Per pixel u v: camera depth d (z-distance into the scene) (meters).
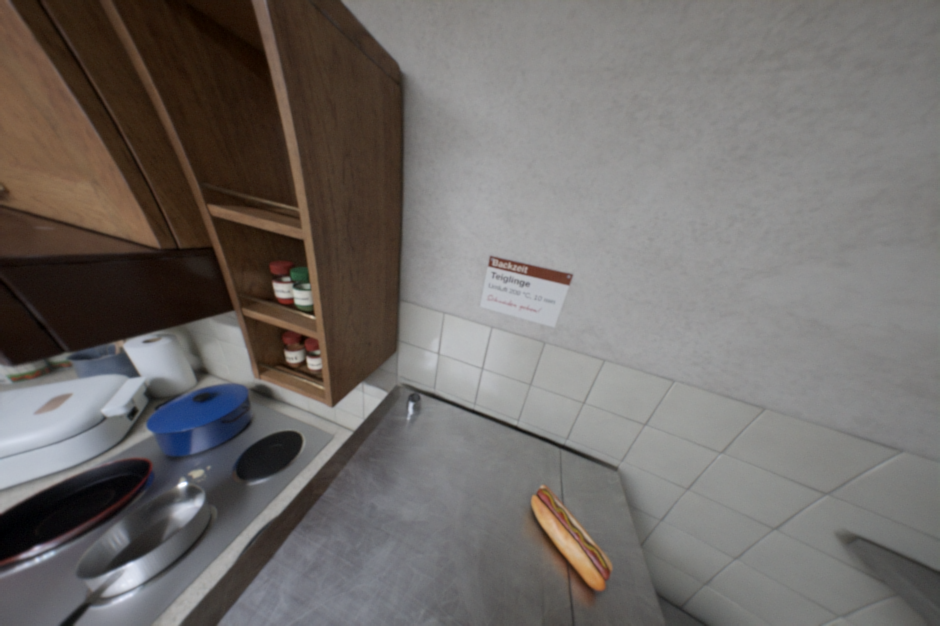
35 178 0.448
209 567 0.714
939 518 0.544
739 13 0.386
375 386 0.930
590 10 0.420
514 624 0.407
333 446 1.005
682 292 0.517
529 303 0.622
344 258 0.490
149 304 0.447
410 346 0.801
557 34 0.439
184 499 0.783
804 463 0.569
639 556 0.511
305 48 0.347
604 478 0.633
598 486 0.612
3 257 0.353
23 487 0.857
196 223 0.465
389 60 0.481
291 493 0.854
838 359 0.493
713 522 0.689
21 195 0.475
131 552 0.723
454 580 0.432
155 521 0.764
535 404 0.730
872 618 0.654
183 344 1.222
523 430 0.782
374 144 0.490
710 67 0.405
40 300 0.375
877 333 0.467
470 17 0.466
